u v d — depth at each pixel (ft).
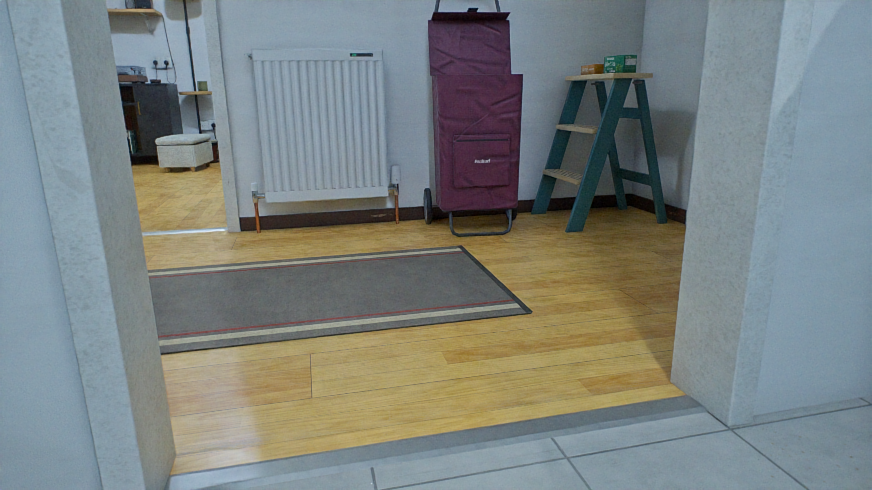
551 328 4.435
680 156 7.829
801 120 2.795
